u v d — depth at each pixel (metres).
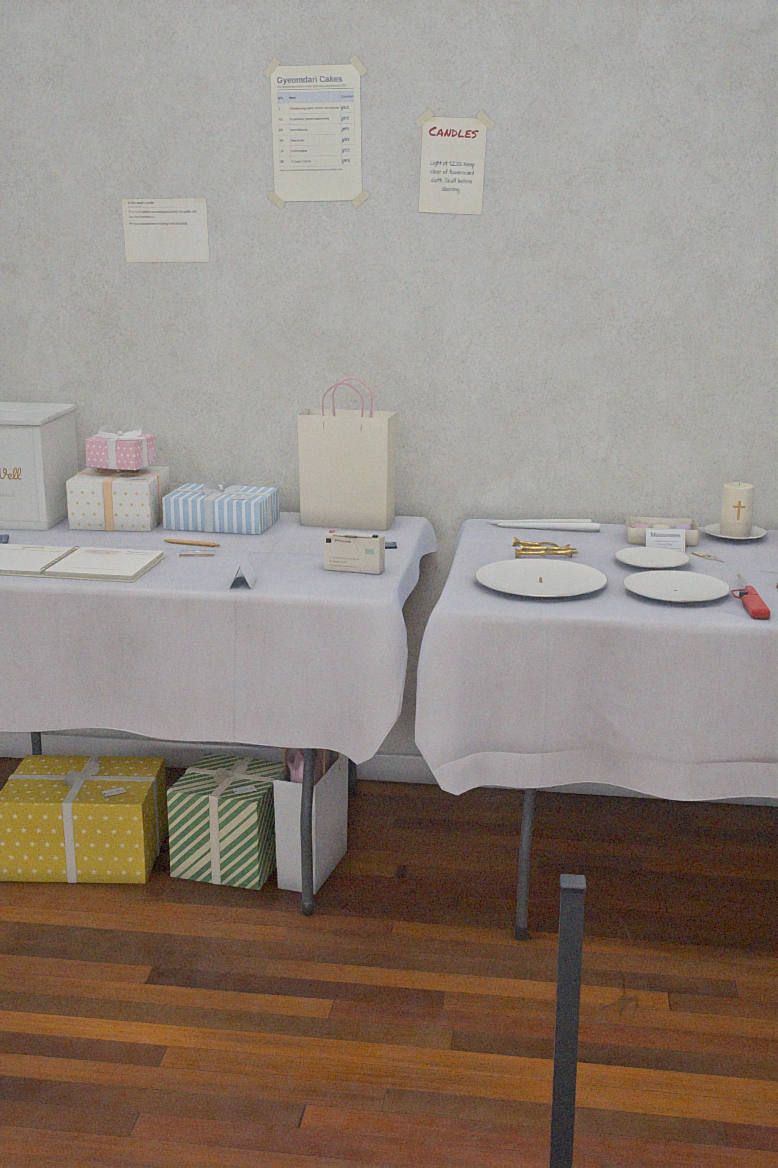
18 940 2.721
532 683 2.474
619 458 3.145
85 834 2.911
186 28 2.999
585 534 3.047
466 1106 2.232
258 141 3.049
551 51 2.906
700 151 2.923
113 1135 2.161
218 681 2.621
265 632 2.583
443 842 3.138
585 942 2.721
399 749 3.446
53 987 2.560
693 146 2.922
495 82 2.941
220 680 2.621
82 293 3.211
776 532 3.072
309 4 2.948
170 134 3.072
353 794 3.383
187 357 3.220
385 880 2.962
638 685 2.458
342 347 3.160
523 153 2.975
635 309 3.040
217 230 3.121
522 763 2.506
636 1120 2.202
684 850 3.107
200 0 2.978
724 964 2.648
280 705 2.608
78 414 3.302
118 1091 2.266
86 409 3.295
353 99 2.991
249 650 2.597
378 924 2.784
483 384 3.138
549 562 2.762
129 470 3.122
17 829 2.914
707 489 3.137
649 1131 2.176
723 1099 2.255
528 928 2.772
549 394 3.124
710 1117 2.211
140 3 2.998
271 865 2.982
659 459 3.132
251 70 3.006
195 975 2.600
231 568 2.754
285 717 2.611
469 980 2.587
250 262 3.132
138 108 3.065
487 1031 2.431
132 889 2.920
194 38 3.003
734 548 2.930
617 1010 2.496
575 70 2.911
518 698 2.483
